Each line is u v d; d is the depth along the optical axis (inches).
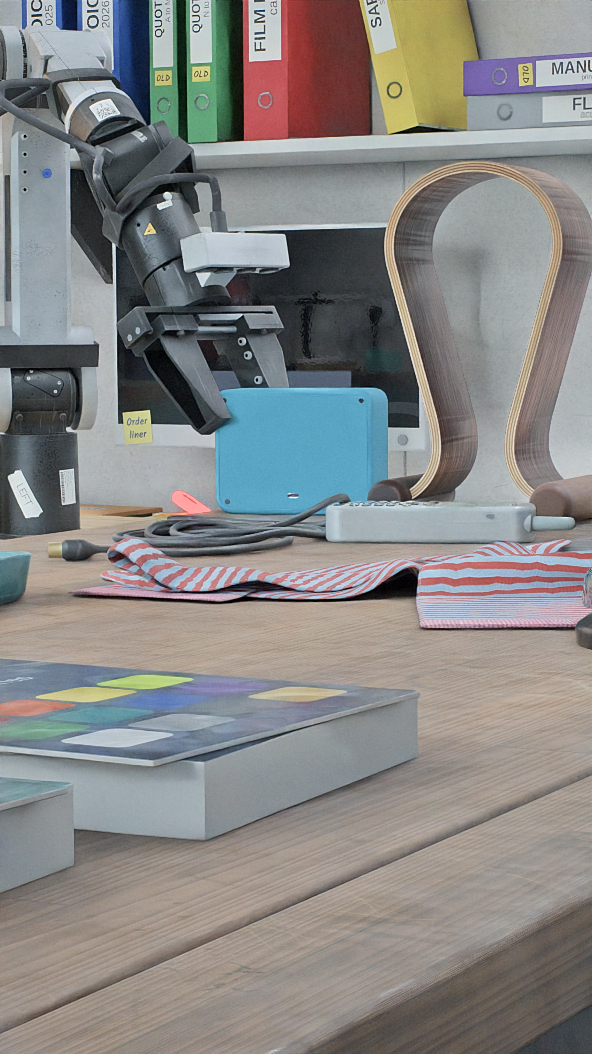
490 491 160.63
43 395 87.67
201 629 46.86
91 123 78.42
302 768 29.94
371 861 26.81
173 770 27.90
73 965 22.52
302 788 29.95
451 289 160.87
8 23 174.65
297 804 29.88
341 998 21.35
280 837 27.99
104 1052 19.84
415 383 150.74
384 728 32.04
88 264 173.09
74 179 166.80
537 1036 24.42
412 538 64.39
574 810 29.39
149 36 160.57
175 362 73.78
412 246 71.54
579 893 25.36
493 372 159.95
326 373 153.38
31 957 22.82
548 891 25.26
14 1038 20.25
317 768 30.31
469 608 48.92
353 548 63.15
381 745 31.97
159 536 64.88
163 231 75.84
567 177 156.76
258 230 154.87
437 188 70.63
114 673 34.16
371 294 151.65
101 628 47.14
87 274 173.19
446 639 45.11
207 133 153.95
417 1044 21.98
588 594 43.83
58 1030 20.47
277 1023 20.61
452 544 64.04
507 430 69.35
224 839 27.91
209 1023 20.63
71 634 46.28
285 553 61.95
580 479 70.32
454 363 72.41
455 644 44.41
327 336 153.20
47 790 25.69
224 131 154.58
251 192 166.94
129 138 76.95
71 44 83.56
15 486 87.86
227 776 28.23
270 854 27.11
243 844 27.63
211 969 22.34
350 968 22.33
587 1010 30.09
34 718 30.35
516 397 69.17
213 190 74.58
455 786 30.95
